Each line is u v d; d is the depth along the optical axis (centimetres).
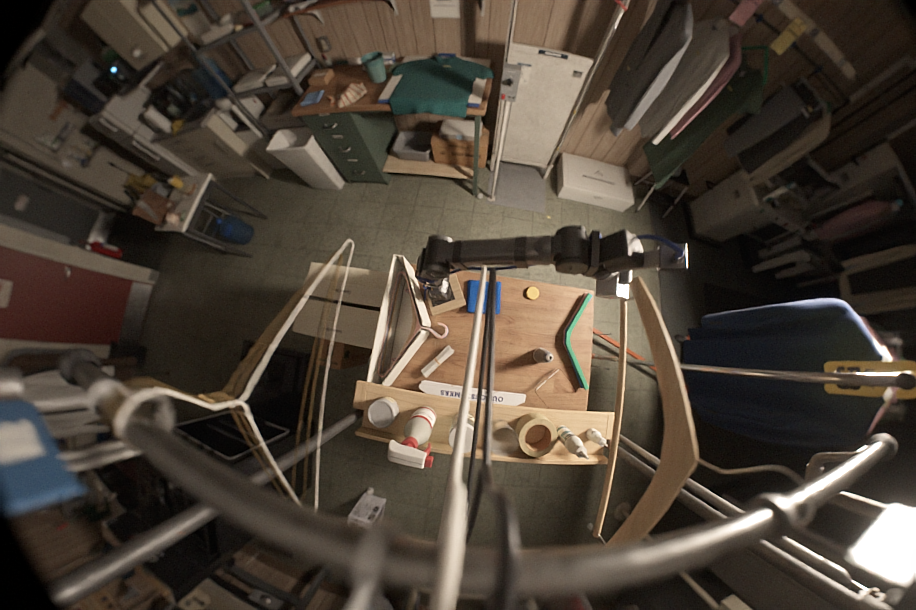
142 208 89.8
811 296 190.7
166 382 147.7
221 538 57.0
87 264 91.3
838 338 31.2
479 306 24.1
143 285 156.9
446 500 16.2
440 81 111.6
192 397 10.9
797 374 31.7
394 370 66.9
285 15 73.2
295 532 5.5
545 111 135.6
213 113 120.0
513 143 169.9
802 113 57.2
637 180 205.8
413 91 108.9
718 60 56.6
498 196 198.7
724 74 60.5
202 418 99.3
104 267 109.6
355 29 102.1
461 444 15.3
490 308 24.2
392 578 5.2
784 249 154.2
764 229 170.8
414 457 33.6
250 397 129.6
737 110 71.8
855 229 82.0
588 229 194.6
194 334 161.6
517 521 139.0
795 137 65.1
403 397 56.2
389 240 187.1
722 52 53.0
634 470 147.9
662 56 67.3
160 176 186.7
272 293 174.0
